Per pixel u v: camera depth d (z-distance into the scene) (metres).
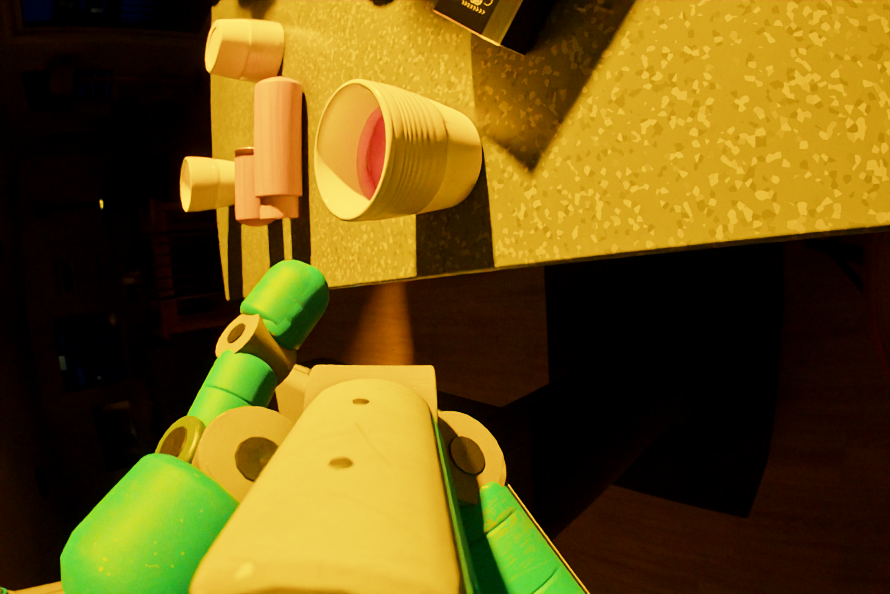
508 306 1.383
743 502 0.627
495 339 1.440
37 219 5.130
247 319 0.135
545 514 0.386
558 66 0.170
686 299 0.694
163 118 4.869
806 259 0.738
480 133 0.208
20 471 3.008
